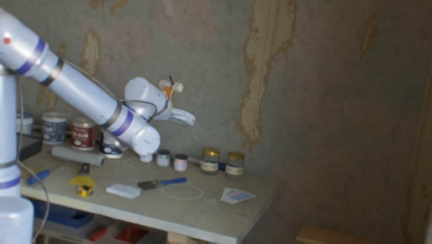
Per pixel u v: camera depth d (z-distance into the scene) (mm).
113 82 3319
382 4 2867
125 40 3258
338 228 3107
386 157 2981
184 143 3263
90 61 3336
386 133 2961
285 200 3160
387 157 2979
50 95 3441
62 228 3164
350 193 3060
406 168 2963
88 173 2861
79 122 3185
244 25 3066
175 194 2803
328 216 3111
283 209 3171
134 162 3129
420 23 2835
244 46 3084
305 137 3076
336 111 3011
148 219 2556
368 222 3059
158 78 3242
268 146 3137
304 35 2992
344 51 2952
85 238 3088
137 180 2910
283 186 3115
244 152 3178
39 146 3080
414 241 3011
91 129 3199
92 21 3293
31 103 3483
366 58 2929
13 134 2348
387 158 2980
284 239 3197
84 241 3084
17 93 3498
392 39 2881
